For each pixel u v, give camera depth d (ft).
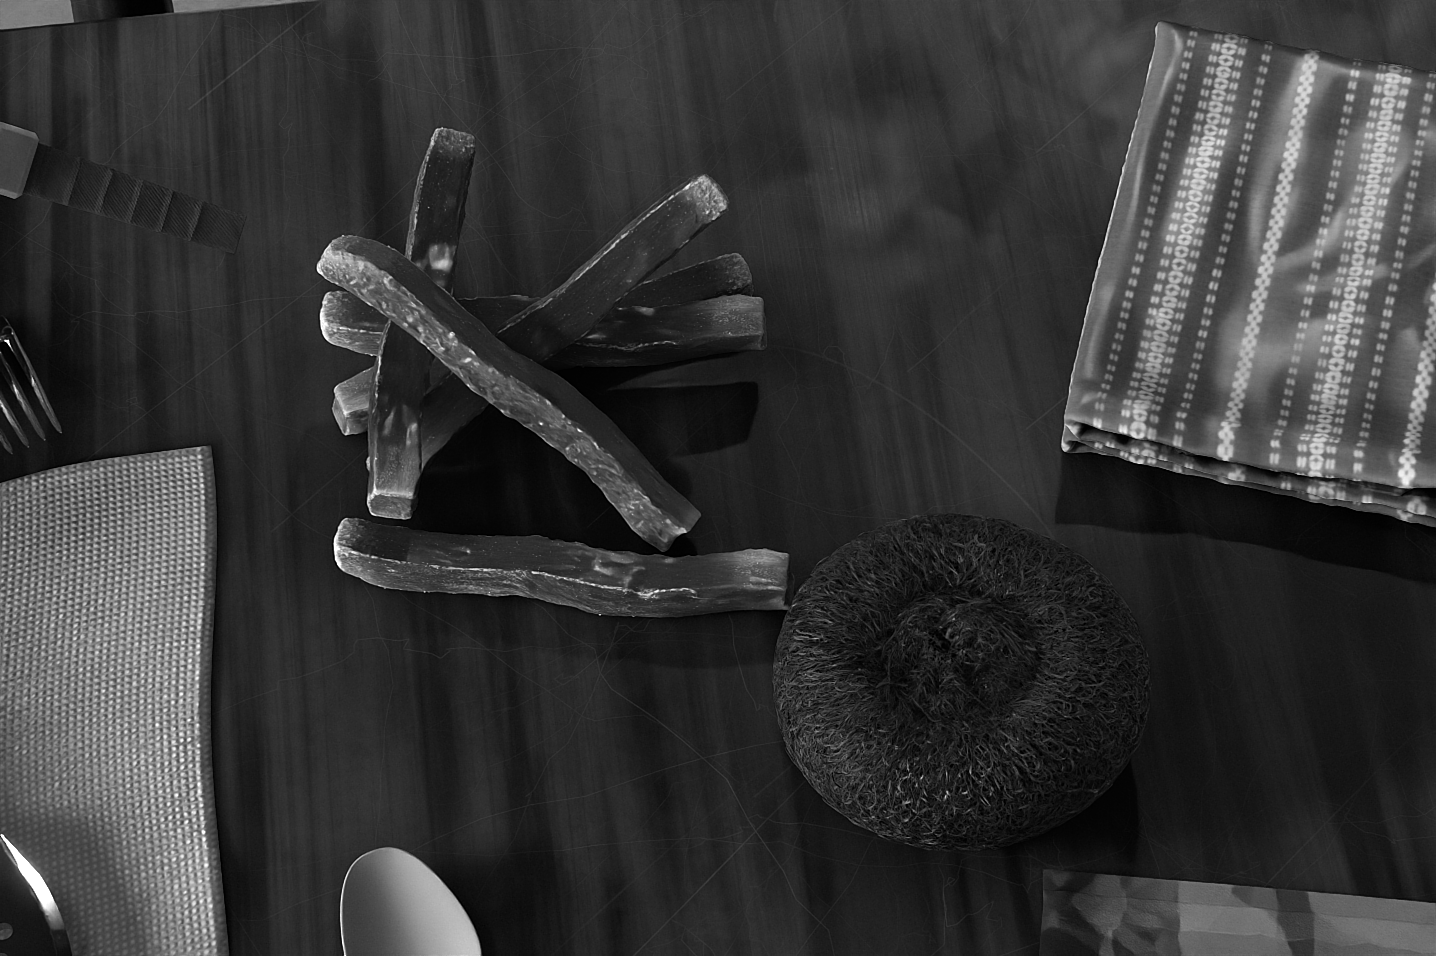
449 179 3.435
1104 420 3.341
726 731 3.223
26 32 3.743
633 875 3.139
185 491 3.388
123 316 3.518
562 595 3.285
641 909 3.119
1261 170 3.557
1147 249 3.490
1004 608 3.143
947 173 3.605
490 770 3.204
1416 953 3.074
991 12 3.733
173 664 3.274
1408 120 3.588
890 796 3.068
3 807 3.190
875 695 3.088
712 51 3.708
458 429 3.356
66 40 3.735
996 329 3.487
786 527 3.354
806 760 3.102
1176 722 3.220
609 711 3.238
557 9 3.747
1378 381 3.395
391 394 3.297
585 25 3.733
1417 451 3.320
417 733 3.229
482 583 3.293
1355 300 3.452
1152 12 3.728
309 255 3.558
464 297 3.523
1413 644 3.264
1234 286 3.471
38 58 3.721
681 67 3.696
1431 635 3.269
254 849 3.161
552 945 3.100
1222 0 3.736
